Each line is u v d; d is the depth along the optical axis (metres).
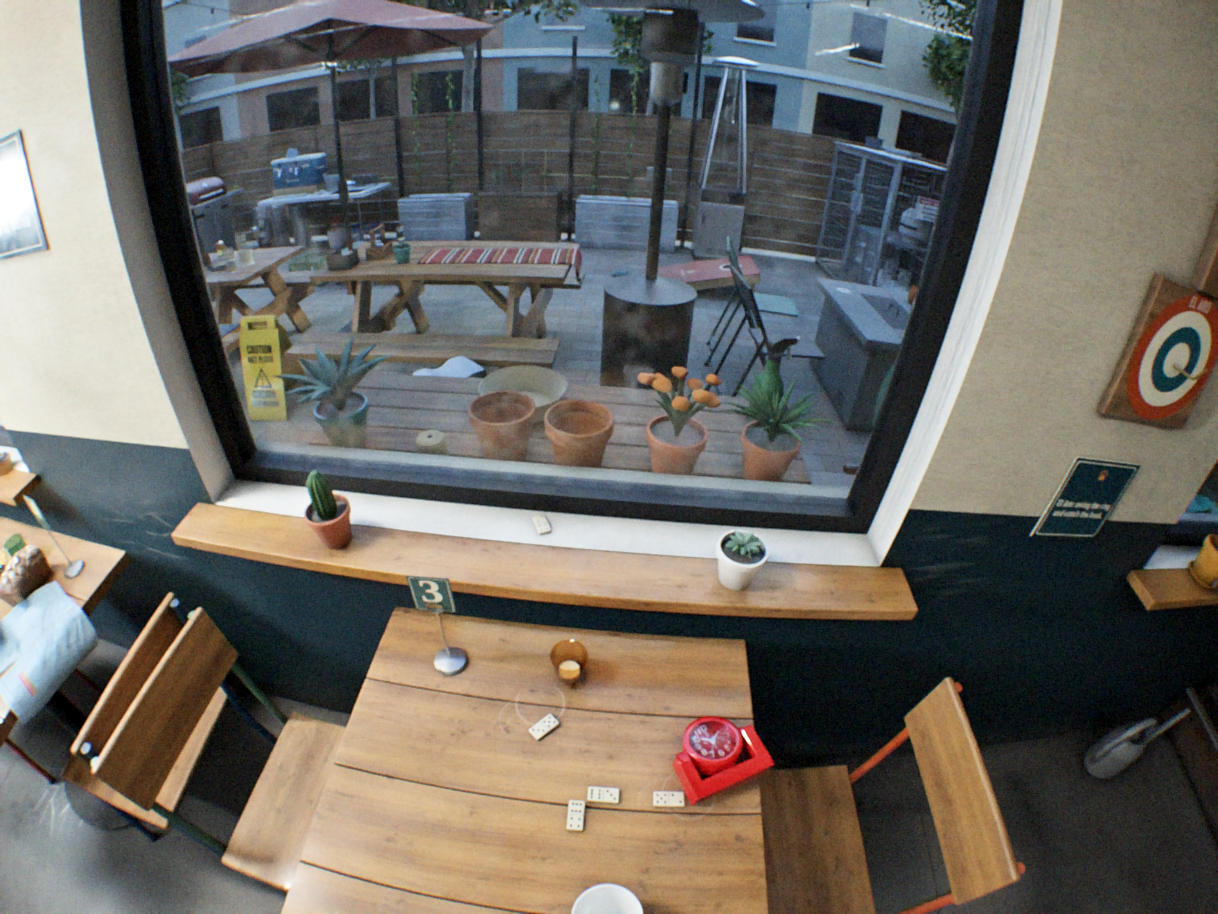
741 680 0.940
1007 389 0.733
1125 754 1.220
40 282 0.708
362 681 1.396
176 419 0.887
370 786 0.734
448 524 1.024
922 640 1.117
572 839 0.700
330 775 0.737
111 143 0.594
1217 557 0.843
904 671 1.196
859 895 0.819
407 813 0.707
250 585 1.180
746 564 0.891
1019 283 0.633
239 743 1.395
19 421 0.931
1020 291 0.640
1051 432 0.769
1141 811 1.162
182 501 1.025
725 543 0.930
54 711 0.985
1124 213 0.540
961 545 0.934
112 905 0.869
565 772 0.789
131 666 0.740
